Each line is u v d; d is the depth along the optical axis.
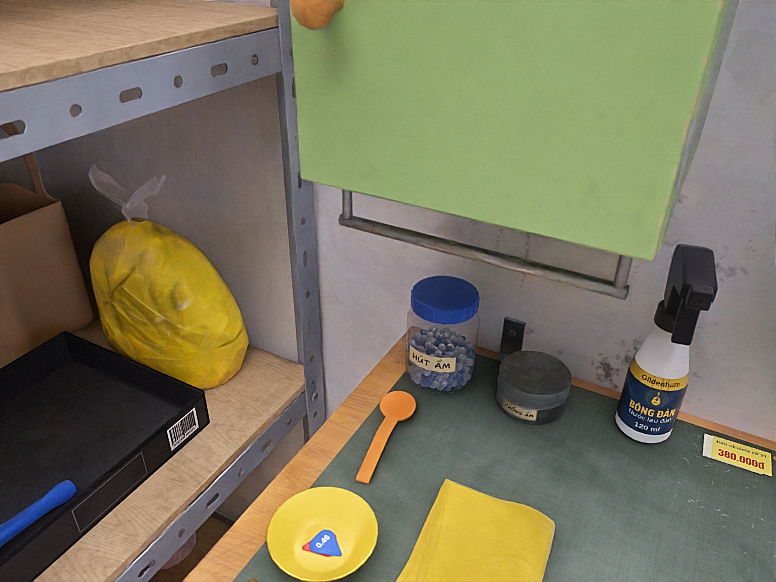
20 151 0.410
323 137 0.413
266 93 0.707
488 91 0.345
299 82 0.402
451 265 0.695
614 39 0.303
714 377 0.607
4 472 0.699
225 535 0.506
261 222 0.807
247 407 0.800
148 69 0.482
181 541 0.685
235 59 0.562
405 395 0.628
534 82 0.331
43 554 0.594
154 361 0.806
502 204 0.373
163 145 0.828
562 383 0.605
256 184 0.780
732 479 0.559
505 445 0.590
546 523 0.503
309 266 0.765
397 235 0.460
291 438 1.000
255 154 0.757
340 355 0.852
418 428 0.607
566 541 0.502
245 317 0.913
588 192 0.345
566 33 0.312
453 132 0.367
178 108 0.783
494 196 0.373
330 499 0.514
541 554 0.476
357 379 0.858
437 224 0.679
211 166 0.803
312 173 0.431
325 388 0.901
